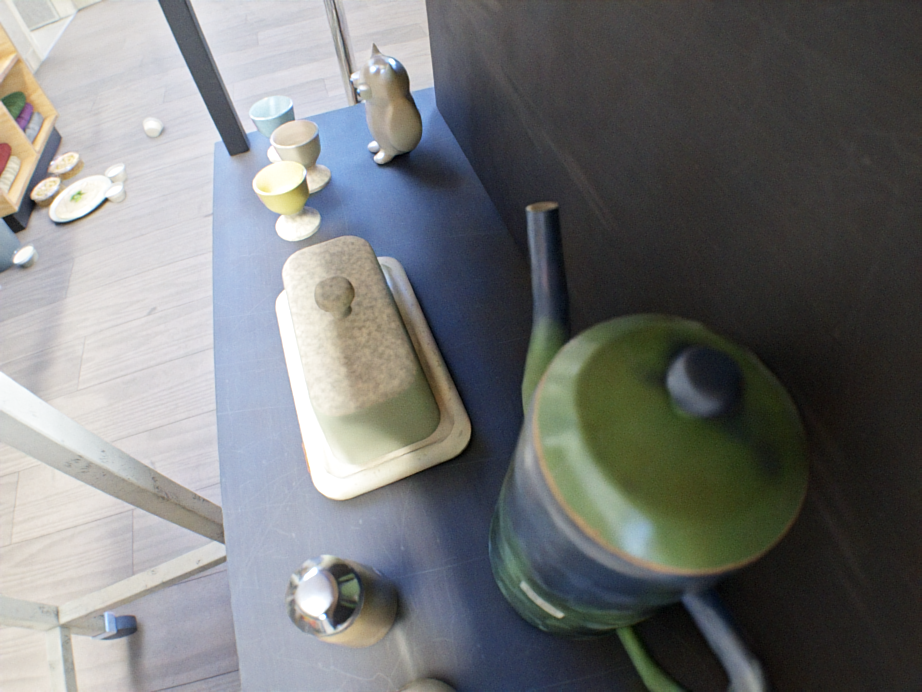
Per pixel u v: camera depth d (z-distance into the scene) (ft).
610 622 0.572
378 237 1.415
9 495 3.031
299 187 1.301
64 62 7.620
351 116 1.814
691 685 0.756
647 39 0.565
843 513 0.480
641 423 0.371
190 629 2.558
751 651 0.354
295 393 1.081
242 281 1.344
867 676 0.480
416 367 0.907
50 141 5.595
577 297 1.054
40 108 5.506
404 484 0.993
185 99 6.145
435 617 0.846
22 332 3.916
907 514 0.398
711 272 0.596
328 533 0.940
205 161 5.212
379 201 1.509
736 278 0.554
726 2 0.431
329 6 2.174
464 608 0.853
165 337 3.793
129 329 3.863
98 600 2.052
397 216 1.464
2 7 6.692
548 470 0.392
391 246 1.391
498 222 1.427
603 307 0.941
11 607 1.742
